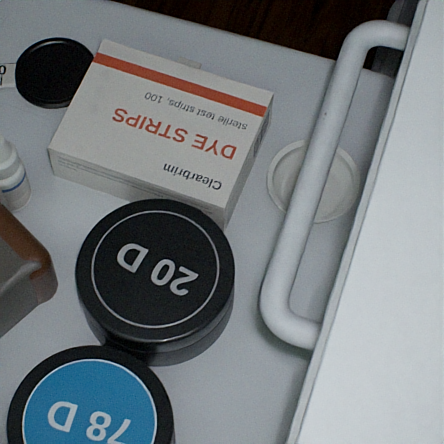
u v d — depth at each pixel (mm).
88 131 572
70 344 554
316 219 569
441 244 384
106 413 505
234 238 579
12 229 533
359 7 1525
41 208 585
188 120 575
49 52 623
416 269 380
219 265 536
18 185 563
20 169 560
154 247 540
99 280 533
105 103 579
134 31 633
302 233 451
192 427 537
